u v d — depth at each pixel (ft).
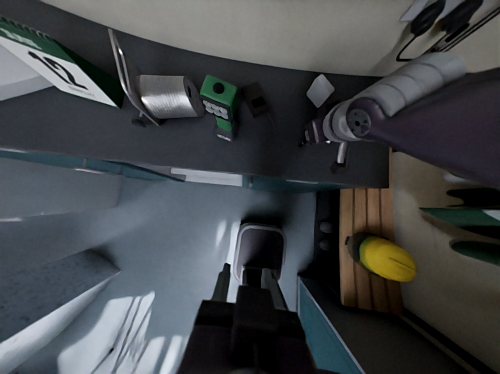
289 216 4.490
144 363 3.869
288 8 1.260
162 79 1.239
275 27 1.371
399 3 1.261
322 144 1.641
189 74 1.610
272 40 1.464
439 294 2.659
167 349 3.917
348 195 3.168
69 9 1.564
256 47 1.533
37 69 1.333
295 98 1.676
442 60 0.490
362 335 2.552
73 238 4.026
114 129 1.490
